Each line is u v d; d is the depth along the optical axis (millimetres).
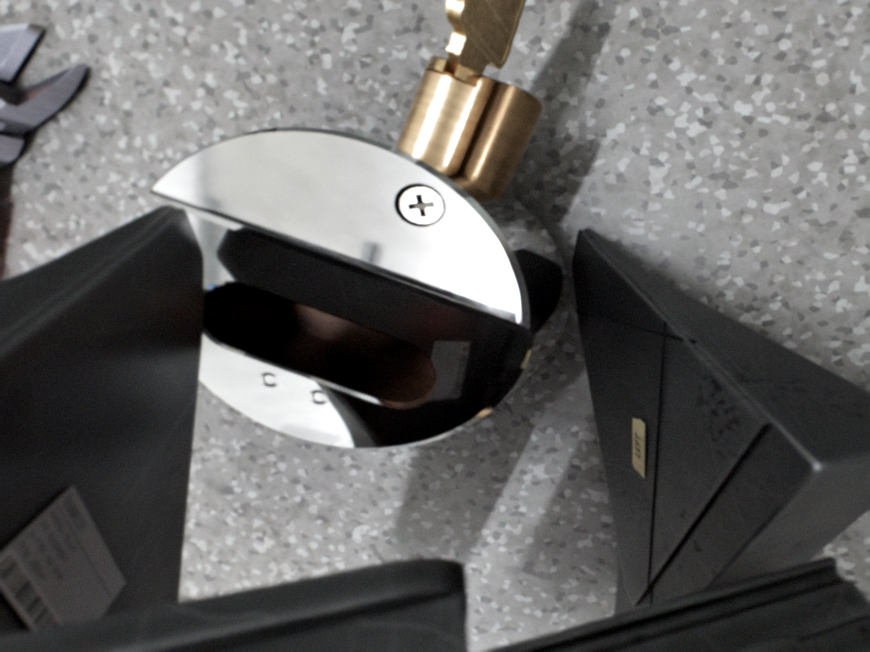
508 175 90
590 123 111
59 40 120
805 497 57
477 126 85
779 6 103
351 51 113
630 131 110
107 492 60
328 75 115
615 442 98
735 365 67
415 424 94
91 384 57
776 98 106
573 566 130
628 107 109
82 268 59
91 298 57
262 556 139
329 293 88
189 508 139
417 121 84
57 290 54
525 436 125
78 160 125
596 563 129
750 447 61
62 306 53
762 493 61
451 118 84
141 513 66
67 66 121
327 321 110
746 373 66
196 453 136
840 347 114
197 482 137
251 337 100
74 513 54
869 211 108
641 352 84
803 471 54
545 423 124
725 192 110
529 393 123
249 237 86
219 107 119
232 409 132
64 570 52
